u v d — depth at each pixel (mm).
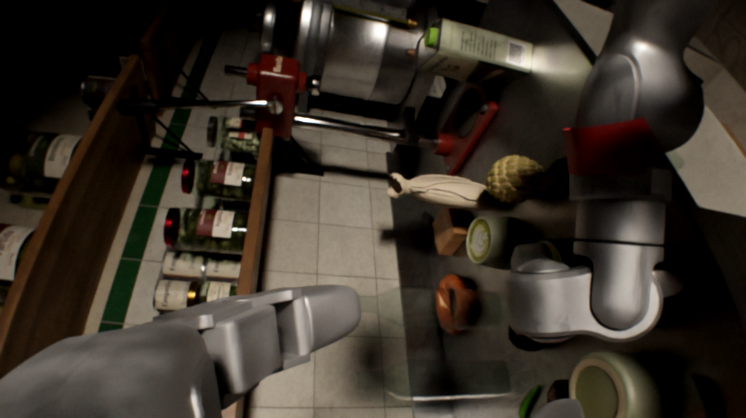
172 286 731
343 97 1338
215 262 783
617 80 227
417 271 980
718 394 300
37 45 1102
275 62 725
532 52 649
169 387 54
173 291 725
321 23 953
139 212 887
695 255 348
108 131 741
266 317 112
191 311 107
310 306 134
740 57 975
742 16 944
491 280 714
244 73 725
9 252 566
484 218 632
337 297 144
